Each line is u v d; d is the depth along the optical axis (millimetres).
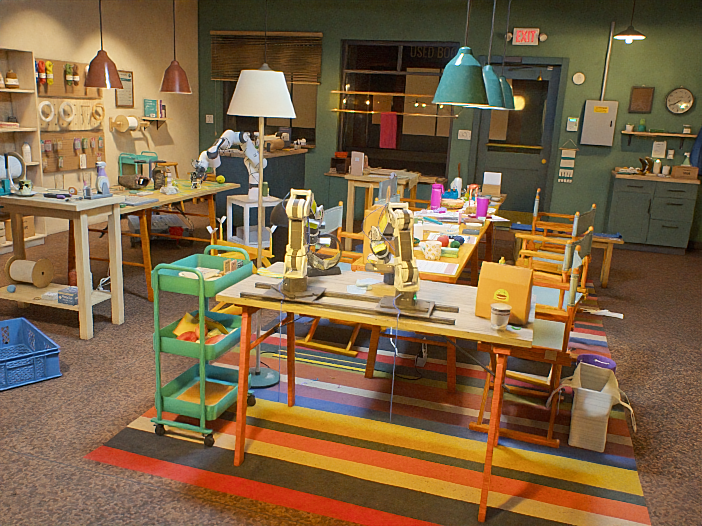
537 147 8115
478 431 3060
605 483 2679
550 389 3227
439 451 2863
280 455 2764
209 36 9022
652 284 5987
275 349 3945
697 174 7441
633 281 6062
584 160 7909
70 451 2713
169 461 2676
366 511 2412
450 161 8405
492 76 3948
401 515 2399
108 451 2727
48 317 4298
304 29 8593
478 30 7939
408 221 2377
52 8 6438
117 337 4008
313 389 3419
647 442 3038
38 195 3916
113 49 7390
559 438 3034
